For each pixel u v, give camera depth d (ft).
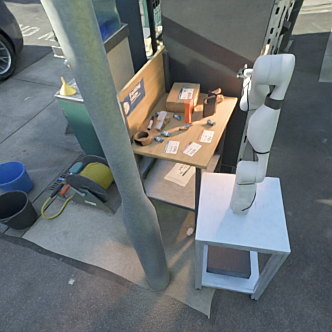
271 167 8.186
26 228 7.414
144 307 5.819
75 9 1.645
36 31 17.168
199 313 5.663
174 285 6.063
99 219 7.401
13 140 10.081
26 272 6.582
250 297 5.798
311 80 11.164
